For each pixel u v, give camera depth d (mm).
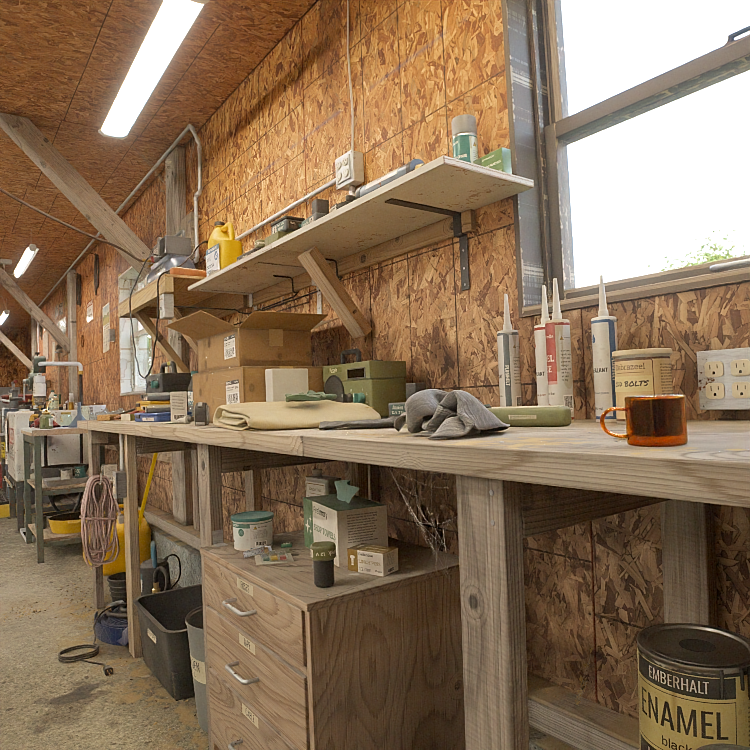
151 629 2181
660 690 841
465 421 906
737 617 1081
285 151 2513
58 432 3997
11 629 2715
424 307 1797
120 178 4033
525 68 1540
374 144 1995
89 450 3051
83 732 1828
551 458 674
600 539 1317
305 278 2338
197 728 1844
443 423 926
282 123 2534
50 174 3222
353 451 1000
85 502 2890
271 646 1290
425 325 1794
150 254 3364
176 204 3522
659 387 1058
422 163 1429
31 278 6994
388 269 1940
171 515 3810
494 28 1553
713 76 1225
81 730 1840
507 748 776
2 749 1733
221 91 2952
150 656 2234
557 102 1557
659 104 1349
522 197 1504
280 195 2552
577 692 1325
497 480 790
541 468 685
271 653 1283
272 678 1275
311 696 1150
